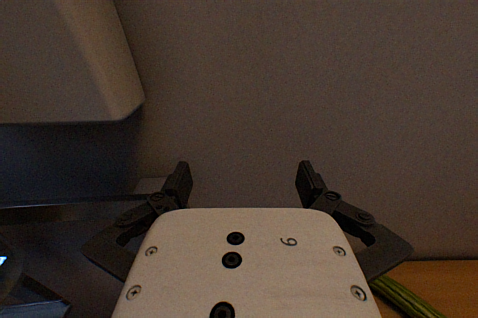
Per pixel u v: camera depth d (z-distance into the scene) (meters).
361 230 0.122
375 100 0.193
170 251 0.093
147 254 0.094
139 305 0.075
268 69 0.170
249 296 0.074
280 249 0.092
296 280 0.080
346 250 0.093
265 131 0.209
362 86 0.184
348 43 0.161
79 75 0.113
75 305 0.466
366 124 0.210
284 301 0.073
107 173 0.232
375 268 0.100
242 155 0.227
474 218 0.332
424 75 0.181
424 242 0.377
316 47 0.162
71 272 0.372
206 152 0.221
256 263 0.085
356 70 0.175
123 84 0.136
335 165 0.244
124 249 0.111
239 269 0.083
